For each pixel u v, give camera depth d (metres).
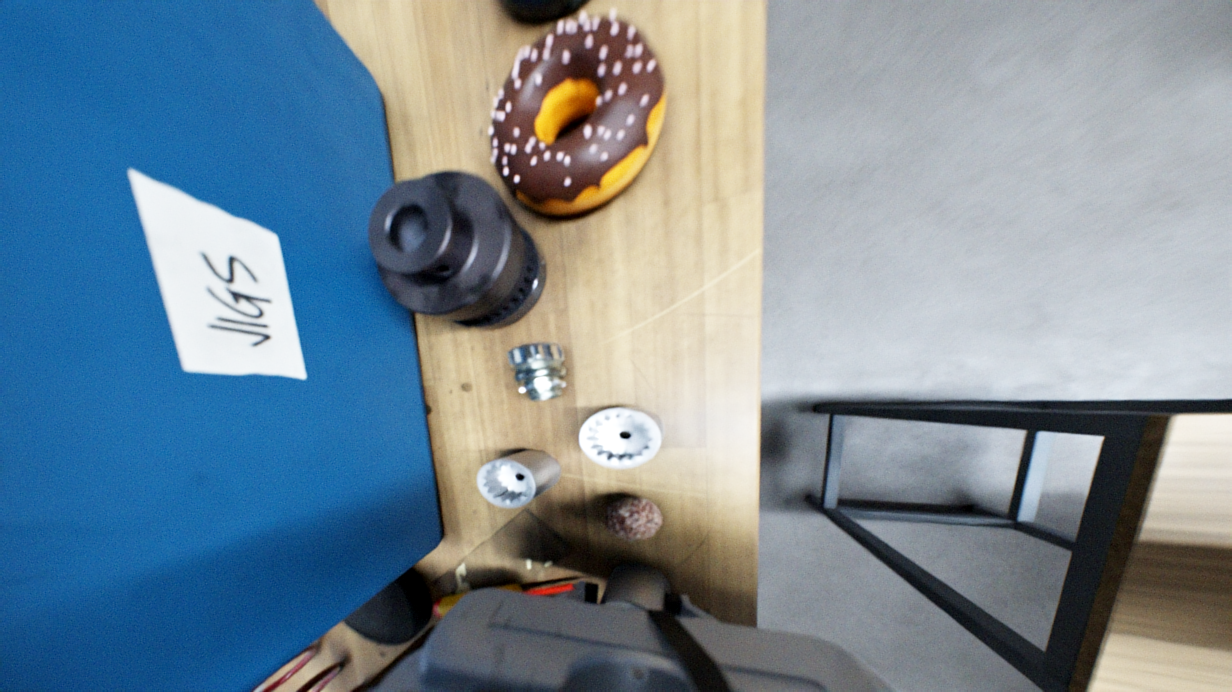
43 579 0.102
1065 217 0.675
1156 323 0.659
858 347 0.842
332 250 0.197
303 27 0.180
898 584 0.913
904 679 0.955
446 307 0.192
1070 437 0.735
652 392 0.213
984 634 0.390
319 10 0.189
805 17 0.758
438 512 0.299
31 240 0.100
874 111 0.747
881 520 0.898
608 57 0.151
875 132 0.753
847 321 0.840
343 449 0.203
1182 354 0.655
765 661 0.136
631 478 0.230
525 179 0.181
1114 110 0.627
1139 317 0.665
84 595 0.110
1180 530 0.251
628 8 0.177
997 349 0.750
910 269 0.777
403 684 0.127
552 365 0.205
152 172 0.125
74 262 0.108
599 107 0.155
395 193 0.165
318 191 0.188
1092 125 0.640
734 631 0.158
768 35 0.787
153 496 0.125
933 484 0.841
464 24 0.210
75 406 0.108
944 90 0.702
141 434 0.122
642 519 0.200
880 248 0.789
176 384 0.131
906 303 0.791
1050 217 0.682
